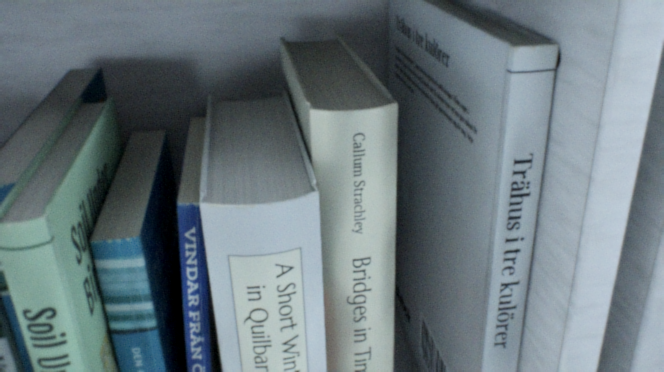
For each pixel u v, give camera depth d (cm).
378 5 49.6
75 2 45.9
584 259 27.6
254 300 26.7
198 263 29.7
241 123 34.6
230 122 34.8
